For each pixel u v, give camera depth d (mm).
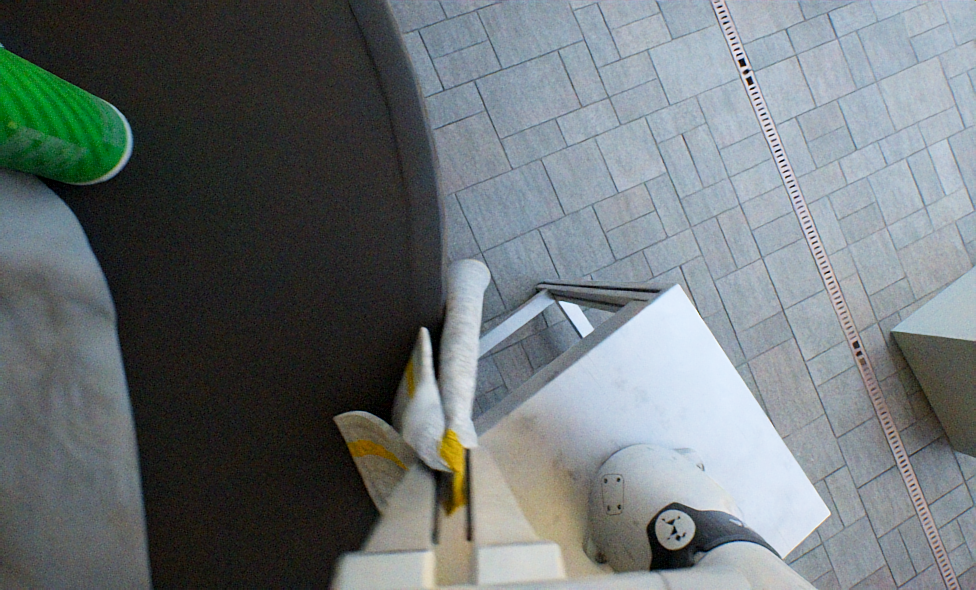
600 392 430
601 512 402
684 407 445
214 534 257
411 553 92
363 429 242
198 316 258
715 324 1097
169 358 255
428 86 990
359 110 276
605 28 1065
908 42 1215
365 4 276
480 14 1014
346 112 275
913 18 1220
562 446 422
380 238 276
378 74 279
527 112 1027
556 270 1032
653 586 71
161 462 253
